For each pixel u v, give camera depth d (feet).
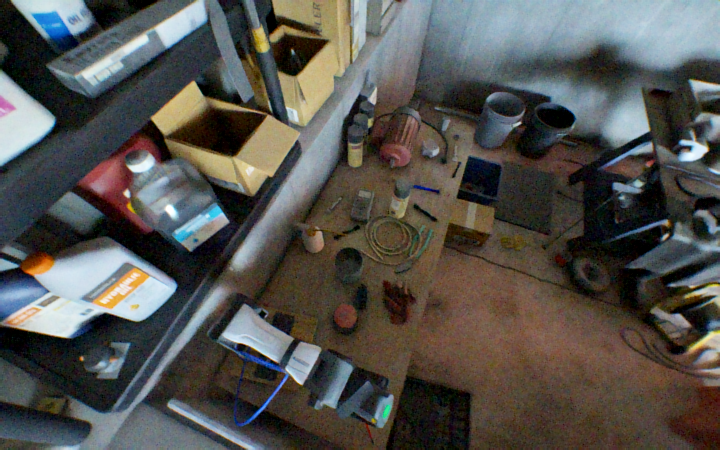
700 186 4.787
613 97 7.615
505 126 7.848
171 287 2.314
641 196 6.857
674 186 4.776
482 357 5.795
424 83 9.240
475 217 6.653
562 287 6.554
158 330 2.226
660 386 5.616
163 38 1.534
